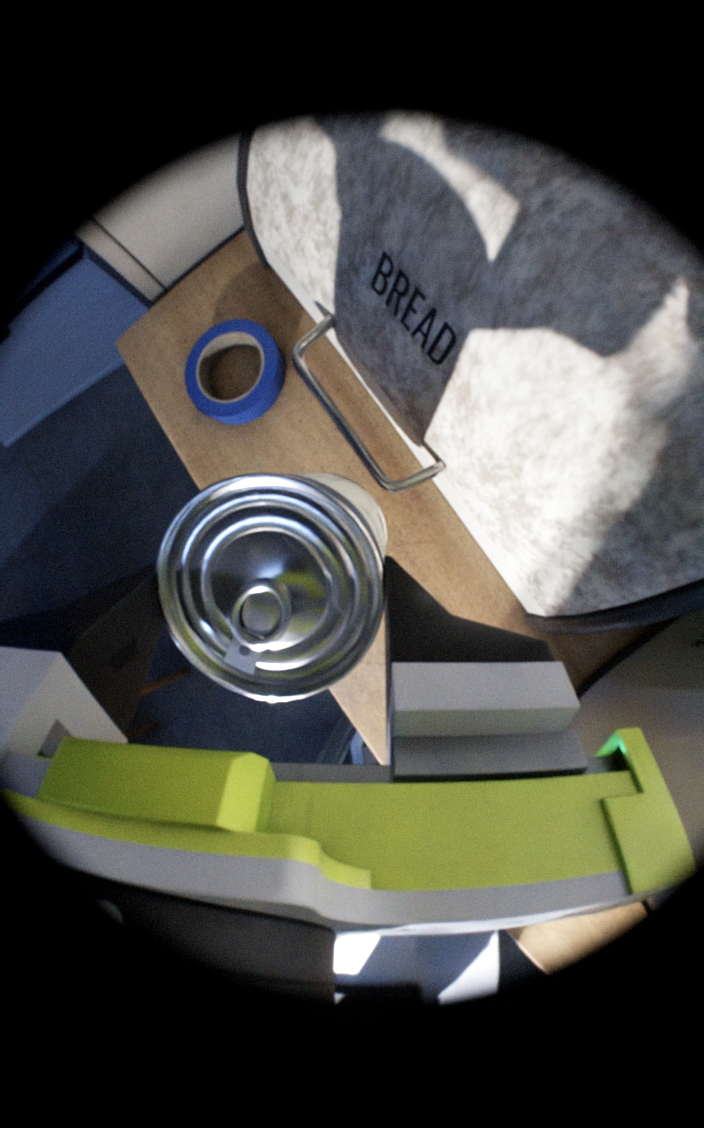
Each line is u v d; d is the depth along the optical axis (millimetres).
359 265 188
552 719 76
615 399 135
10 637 86
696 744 147
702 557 135
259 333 280
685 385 119
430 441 227
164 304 312
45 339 1052
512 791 71
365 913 53
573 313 133
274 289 298
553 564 192
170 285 318
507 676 79
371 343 218
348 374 289
